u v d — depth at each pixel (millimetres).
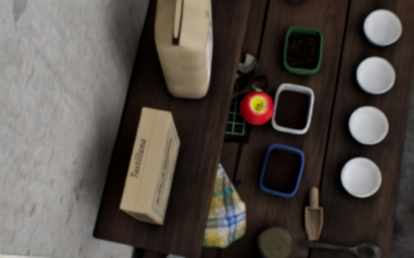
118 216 855
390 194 1370
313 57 1423
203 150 876
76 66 625
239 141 1401
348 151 1395
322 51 1454
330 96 1427
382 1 1482
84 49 642
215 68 905
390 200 1367
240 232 1287
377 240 1346
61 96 595
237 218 1251
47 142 579
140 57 911
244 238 1352
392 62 1444
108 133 832
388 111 1416
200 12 699
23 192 540
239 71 1417
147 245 845
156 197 722
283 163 1367
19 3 452
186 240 846
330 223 1357
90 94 700
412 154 2261
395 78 1435
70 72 609
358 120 1403
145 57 911
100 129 782
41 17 502
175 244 844
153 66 907
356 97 1425
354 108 1419
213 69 905
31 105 518
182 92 862
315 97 1427
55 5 529
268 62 1450
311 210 1360
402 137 1401
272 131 1409
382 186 1375
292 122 1391
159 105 893
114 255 1063
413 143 2270
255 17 1478
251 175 1385
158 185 720
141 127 704
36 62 510
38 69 518
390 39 1444
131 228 851
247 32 1469
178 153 875
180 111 890
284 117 1395
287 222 1359
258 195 1374
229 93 896
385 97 1424
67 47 584
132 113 891
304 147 1399
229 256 1343
